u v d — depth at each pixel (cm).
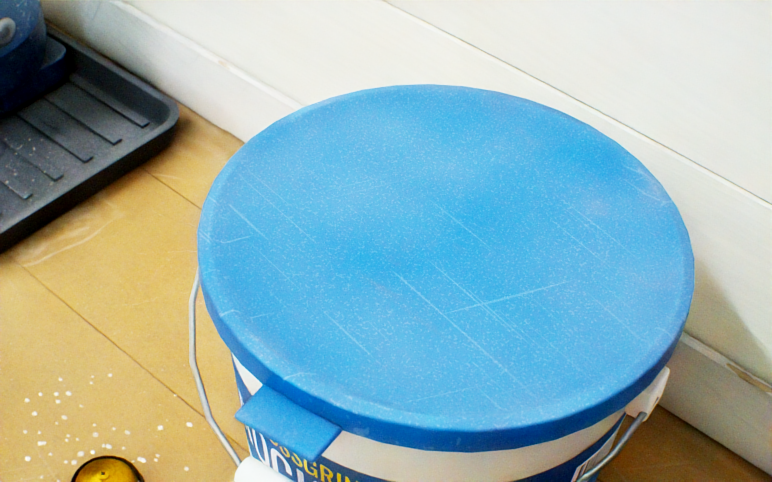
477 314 54.8
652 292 56.5
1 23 89.6
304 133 64.0
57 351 80.7
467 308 55.0
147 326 82.9
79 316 83.2
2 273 85.9
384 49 81.3
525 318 54.8
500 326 54.3
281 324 53.8
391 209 59.7
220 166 96.1
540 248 58.2
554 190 61.6
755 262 68.6
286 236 58.0
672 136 68.1
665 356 53.9
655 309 55.7
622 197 61.6
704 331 74.5
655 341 53.7
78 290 85.1
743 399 74.0
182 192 93.5
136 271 86.8
